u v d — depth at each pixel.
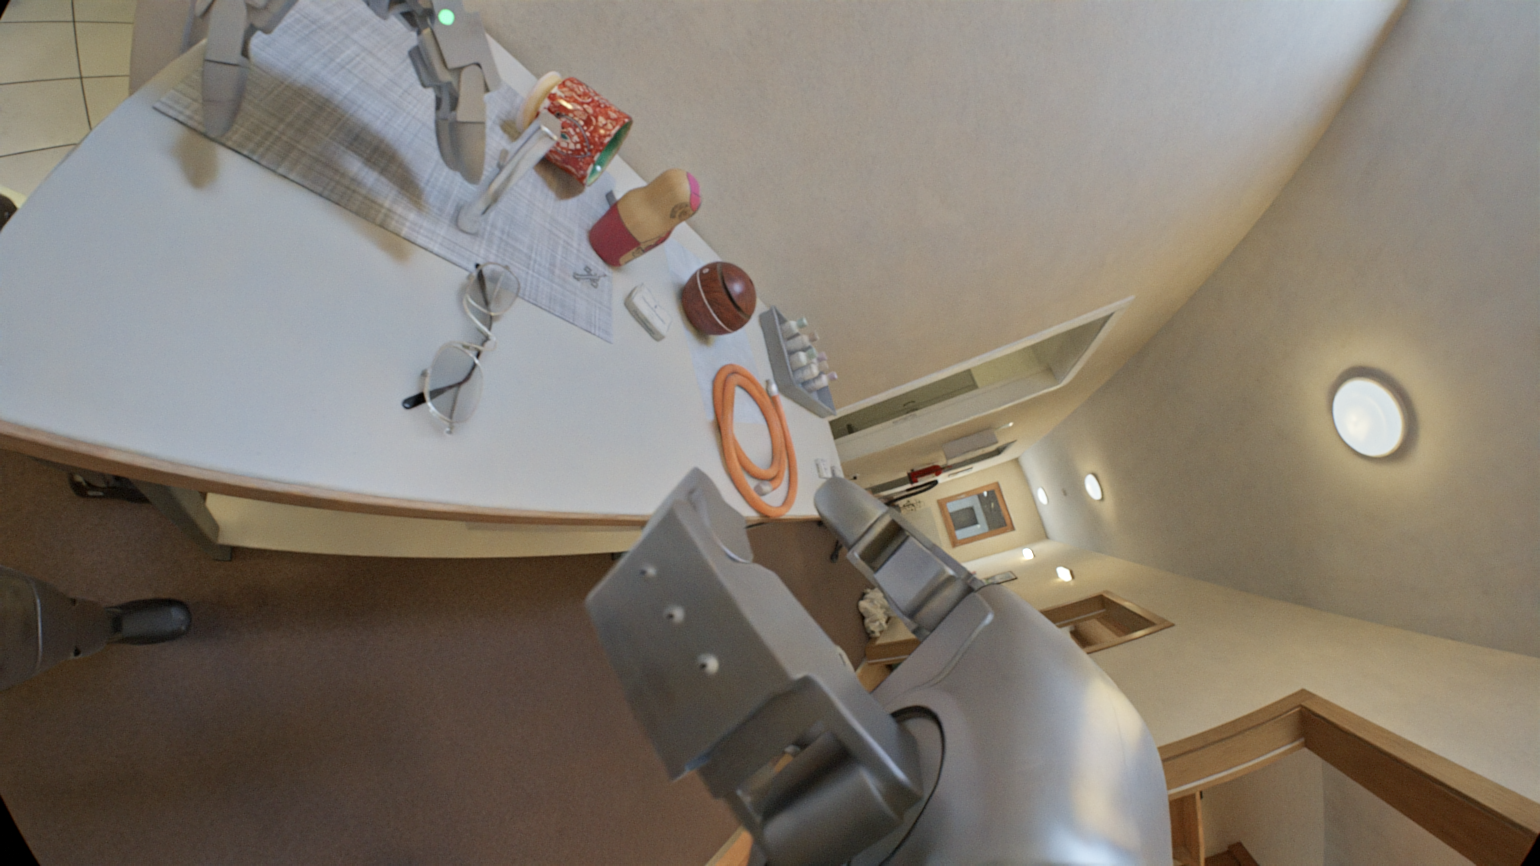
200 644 0.233
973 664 0.054
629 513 0.282
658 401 0.367
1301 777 0.606
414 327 0.172
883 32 0.371
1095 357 1.829
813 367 0.793
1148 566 2.414
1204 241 0.898
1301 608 0.855
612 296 0.352
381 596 0.561
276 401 0.100
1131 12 0.315
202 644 0.236
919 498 7.091
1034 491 5.866
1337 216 0.495
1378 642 0.424
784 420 0.646
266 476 0.091
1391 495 0.469
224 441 0.077
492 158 0.250
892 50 0.394
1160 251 0.930
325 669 0.408
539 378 0.247
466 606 0.719
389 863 0.310
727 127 0.466
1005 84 0.445
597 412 0.288
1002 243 0.812
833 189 0.604
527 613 0.850
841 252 0.756
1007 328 1.258
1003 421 2.844
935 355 1.349
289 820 0.221
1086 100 0.466
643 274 0.421
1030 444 4.963
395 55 0.168
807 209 0.635
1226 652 0.959
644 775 0.906
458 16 0.094
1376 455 0.516
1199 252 0.960
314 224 0.123
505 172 0.189
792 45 0.376
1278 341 0.878
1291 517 0.937
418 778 0.452
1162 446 1.923
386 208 0.163
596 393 0.294
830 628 2.546
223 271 0.081
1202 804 0.827
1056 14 0.338
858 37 0.375
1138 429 2.176
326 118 0.125
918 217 0.698
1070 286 1.055
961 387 3.724
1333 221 0.514
